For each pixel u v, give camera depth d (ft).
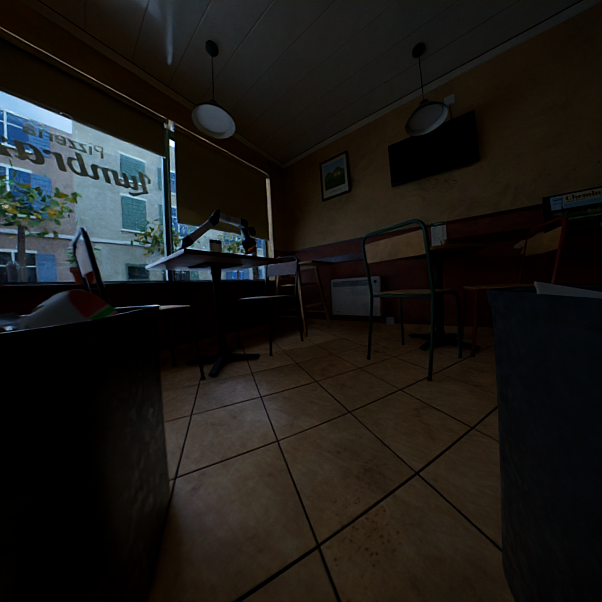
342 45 4.263
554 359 0.558
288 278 7.715
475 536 1.066
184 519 1.264
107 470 0.683
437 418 2.141
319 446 1.896
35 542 0.495
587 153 3.679
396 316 6.450
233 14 3.592
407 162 5.666
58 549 0.530
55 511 0.529
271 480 1.551
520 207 4.409
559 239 2.977
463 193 5.089
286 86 5.202
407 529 1.142
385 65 4.736
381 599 0.864
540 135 4.078
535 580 0.651
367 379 3.256
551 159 4.011
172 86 4.899
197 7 3.438
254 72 4.759
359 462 1.675
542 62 3.927
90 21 3.442
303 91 5.385
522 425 0.722
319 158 7.821
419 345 4.740
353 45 4.268
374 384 3.067
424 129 4.808
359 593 0.890
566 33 3.665
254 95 5.403
